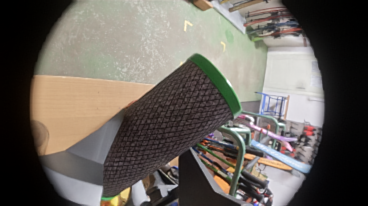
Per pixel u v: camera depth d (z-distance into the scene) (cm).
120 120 8.6
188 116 8.8
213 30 173.5
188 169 11.8
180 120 8.8
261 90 351.8
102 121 35.1
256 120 364.8
